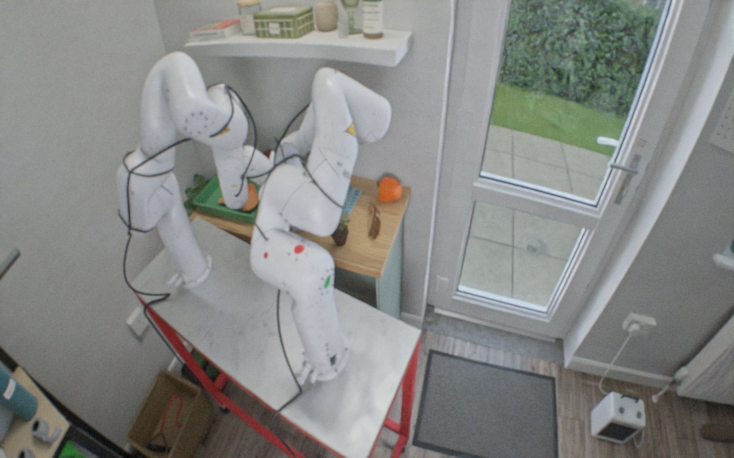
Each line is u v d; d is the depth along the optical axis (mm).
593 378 1689
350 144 553
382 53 802
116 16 864
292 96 1165
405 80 1029
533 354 1785
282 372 743
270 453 1383
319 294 569
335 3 880
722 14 681
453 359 1747
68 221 861
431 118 1090
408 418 1154
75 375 933
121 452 1114
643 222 1151
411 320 1817
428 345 1802
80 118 835
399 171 1258
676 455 1380
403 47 860
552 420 1538
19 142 622
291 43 836
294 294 557
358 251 1059
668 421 1505
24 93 602
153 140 575
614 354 1579
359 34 887
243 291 883
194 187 1515
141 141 581
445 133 1281
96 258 1007
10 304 653
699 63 821
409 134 1149
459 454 1437
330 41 835
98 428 1045
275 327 818
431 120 1095
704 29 752
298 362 762
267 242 567
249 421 1274
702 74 807
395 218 1168
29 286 725
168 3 1001
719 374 1271
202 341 773
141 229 655
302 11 839
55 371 840
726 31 671
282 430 1458
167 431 1363
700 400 1567
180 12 1020
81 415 958
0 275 517
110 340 1109
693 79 858
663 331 1382
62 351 872
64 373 881
